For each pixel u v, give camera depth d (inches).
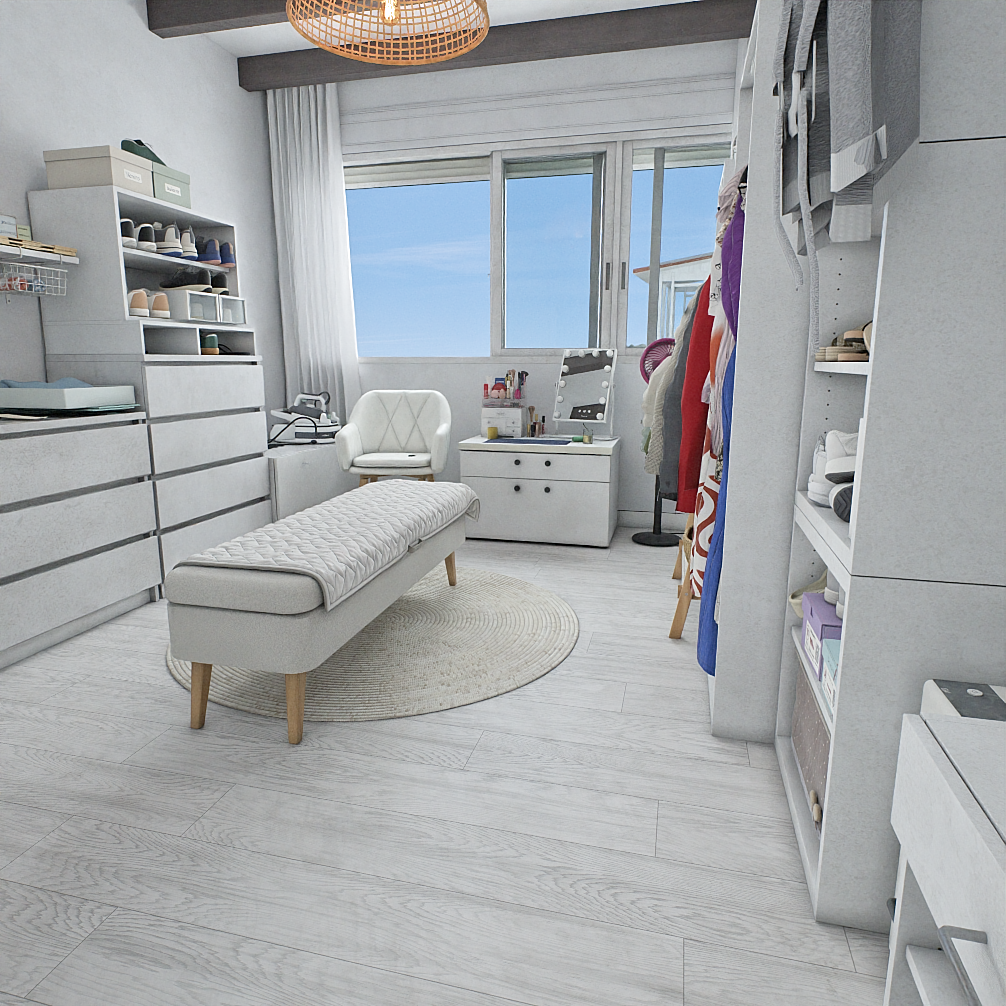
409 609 108.96
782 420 65.52
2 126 103.50
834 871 47.81
